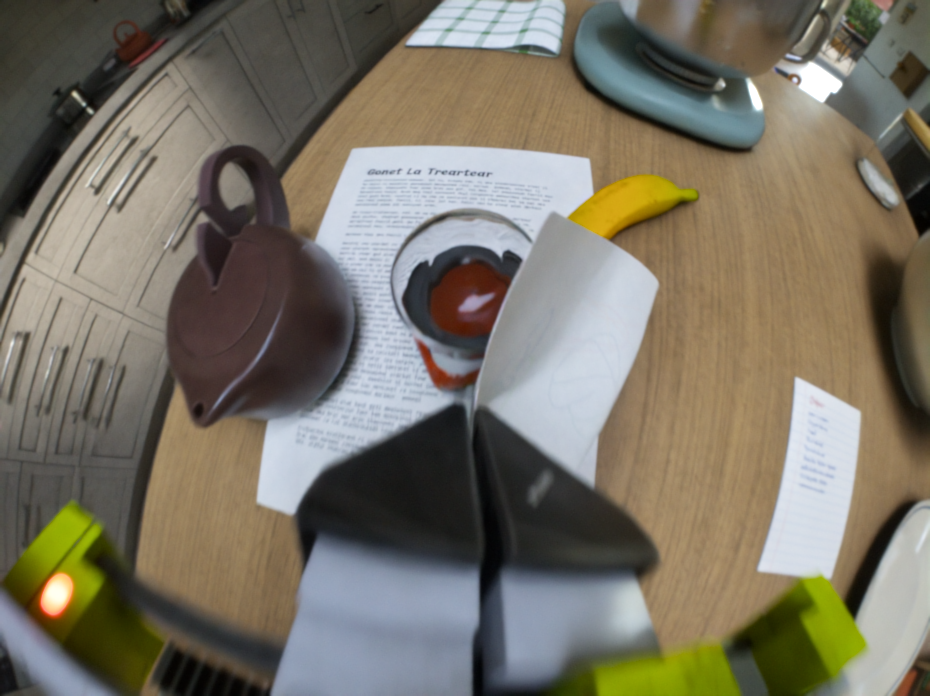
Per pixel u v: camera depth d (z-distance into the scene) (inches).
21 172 17.20
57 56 13.83
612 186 7.98
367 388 7.86
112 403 31.53
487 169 9.72
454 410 3.58
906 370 6.37
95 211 23.20
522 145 10.04
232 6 26.09
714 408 7.31
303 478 7.25
